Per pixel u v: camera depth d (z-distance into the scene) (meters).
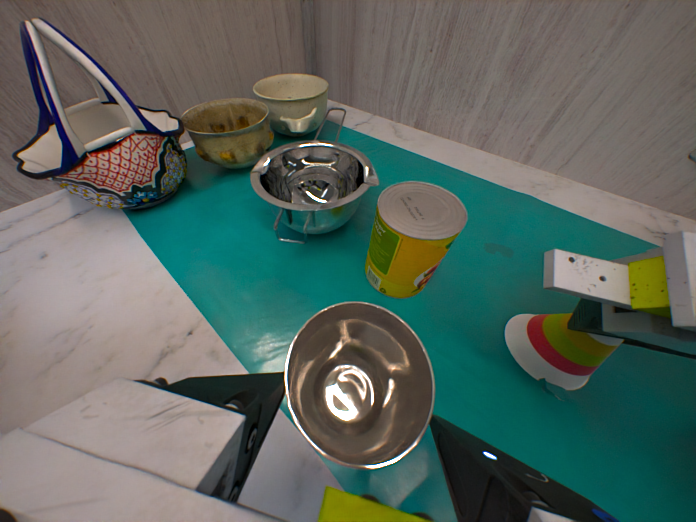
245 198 0.364
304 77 0.485
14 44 0.286
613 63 0.296
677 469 0.169
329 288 0.263
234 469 0.065
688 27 0.252
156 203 0.353
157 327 0.237
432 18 0.385
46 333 0.234
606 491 0.162
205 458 0.051
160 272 0.279
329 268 0.280
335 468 0.169
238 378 0.097
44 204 0.360
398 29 0.426
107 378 0.209
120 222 0.334
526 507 0.058
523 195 0.361
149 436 0.053
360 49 0.492
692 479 0.166
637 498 0.160
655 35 0.267
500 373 0.208
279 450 0.177
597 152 0.351
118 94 0.249
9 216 0.343
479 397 0.197
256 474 0.169
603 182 0.366
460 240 0.307
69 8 0.300
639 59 0.282
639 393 0.197
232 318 0.242
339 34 0.502
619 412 0.190
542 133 0.379
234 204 0.355
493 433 0.182
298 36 0.534
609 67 0.299
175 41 0.389
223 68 0.459
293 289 0.262
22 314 0.247
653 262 0.101
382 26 0.440
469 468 0.081
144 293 0.262
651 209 0.343
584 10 0.287
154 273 0.279
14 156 0.271
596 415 0.188
